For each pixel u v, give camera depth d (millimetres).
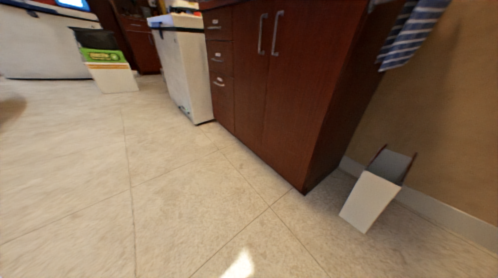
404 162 742
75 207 850
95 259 666
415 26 469
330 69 533
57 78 2632
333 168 1033
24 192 941
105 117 1683
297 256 657
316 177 877
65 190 937
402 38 462
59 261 675
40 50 2466
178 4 1531
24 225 799
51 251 705
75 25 2525
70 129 1471
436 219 823
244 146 1283
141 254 665
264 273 610
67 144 1288
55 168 1079
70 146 1267
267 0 662
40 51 2469
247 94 957
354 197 716
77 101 2009
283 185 950
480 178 705
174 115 1768
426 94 722
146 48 3172
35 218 820
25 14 2331
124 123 1585
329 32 509
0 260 704
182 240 698
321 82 567
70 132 1430
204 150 1231
